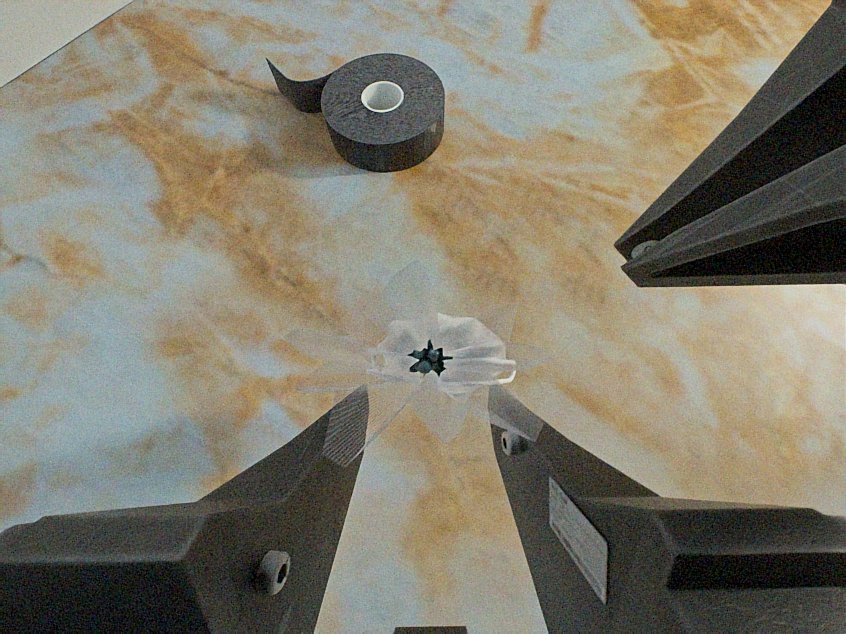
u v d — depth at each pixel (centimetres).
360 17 31.7
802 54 7.7
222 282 23.1
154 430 20.1
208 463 19.5
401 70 25.9
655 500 6.1
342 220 24.6
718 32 30.4
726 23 30.8
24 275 23.5
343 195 25.3
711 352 21.2
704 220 8.3
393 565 17.8
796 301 22.2
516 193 25.2
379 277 23.1
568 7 31.8
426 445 19.6
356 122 24.2
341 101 24.9
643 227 9.7
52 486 19.2
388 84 25.5
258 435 19.9
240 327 22.1
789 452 19.3
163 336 22.0
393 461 19.4
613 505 5.6
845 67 7.0
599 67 29.2
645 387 20.5
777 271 8.5
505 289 22.7
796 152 8.2
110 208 25.2
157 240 24.3
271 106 28.3
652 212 9.6
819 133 7.9
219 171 26.2
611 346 21.4
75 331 22.1
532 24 31.1
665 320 21.9
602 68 29.2
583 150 26.4
